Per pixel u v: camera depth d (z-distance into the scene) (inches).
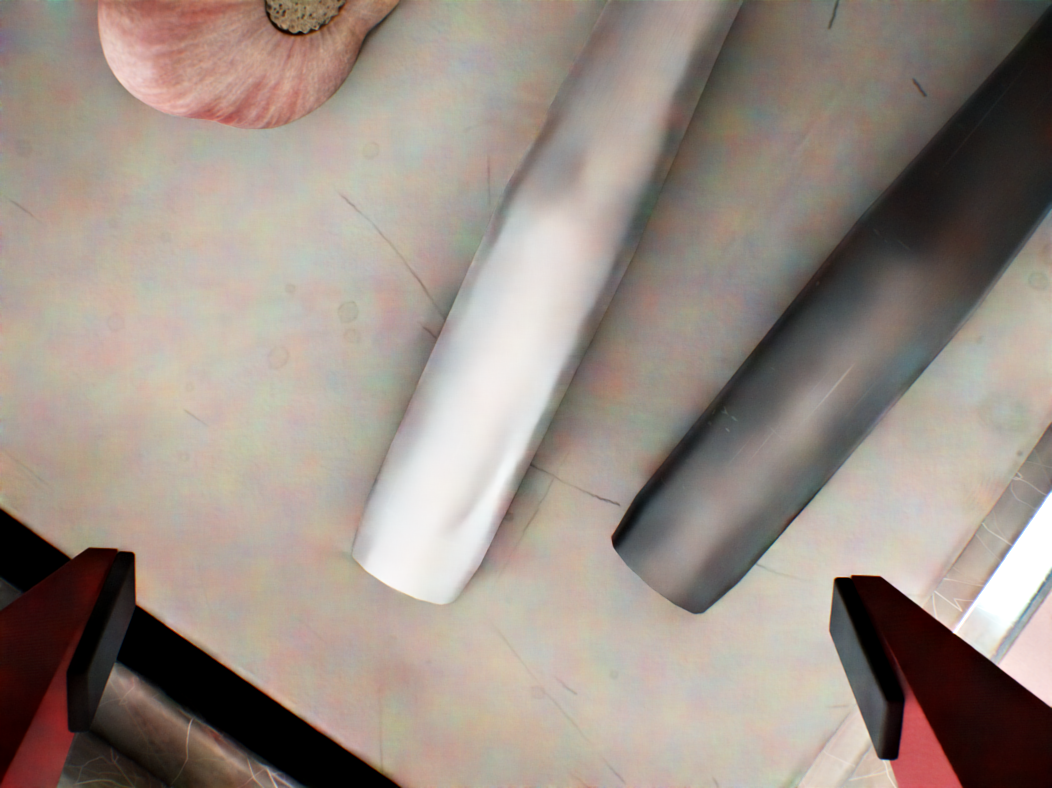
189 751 15.56
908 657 8.37
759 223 14.13
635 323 14.38
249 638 15.22
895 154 13.90
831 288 13.29
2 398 15.35
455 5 14.33
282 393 14.93
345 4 13.51
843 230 14.03
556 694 14.84
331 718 15.18
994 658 50.33
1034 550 15.94
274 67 13.48
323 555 15.03
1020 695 8.01
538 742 14.91
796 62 13.95
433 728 15.04
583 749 14.85
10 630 8.20
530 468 14.66
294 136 14.67
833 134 13.96
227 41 13.14
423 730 15.06
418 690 15.03
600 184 13.32
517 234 13.52
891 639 8.56
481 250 13.77
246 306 14.90
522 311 13.59
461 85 14.40
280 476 15.01
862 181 13.97
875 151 13.92
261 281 14.85
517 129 14.36
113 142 14.93
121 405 15.18
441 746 15.05
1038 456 14.48
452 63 14.39
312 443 14.94
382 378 14.78
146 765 15.65
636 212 13.45
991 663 8.34
